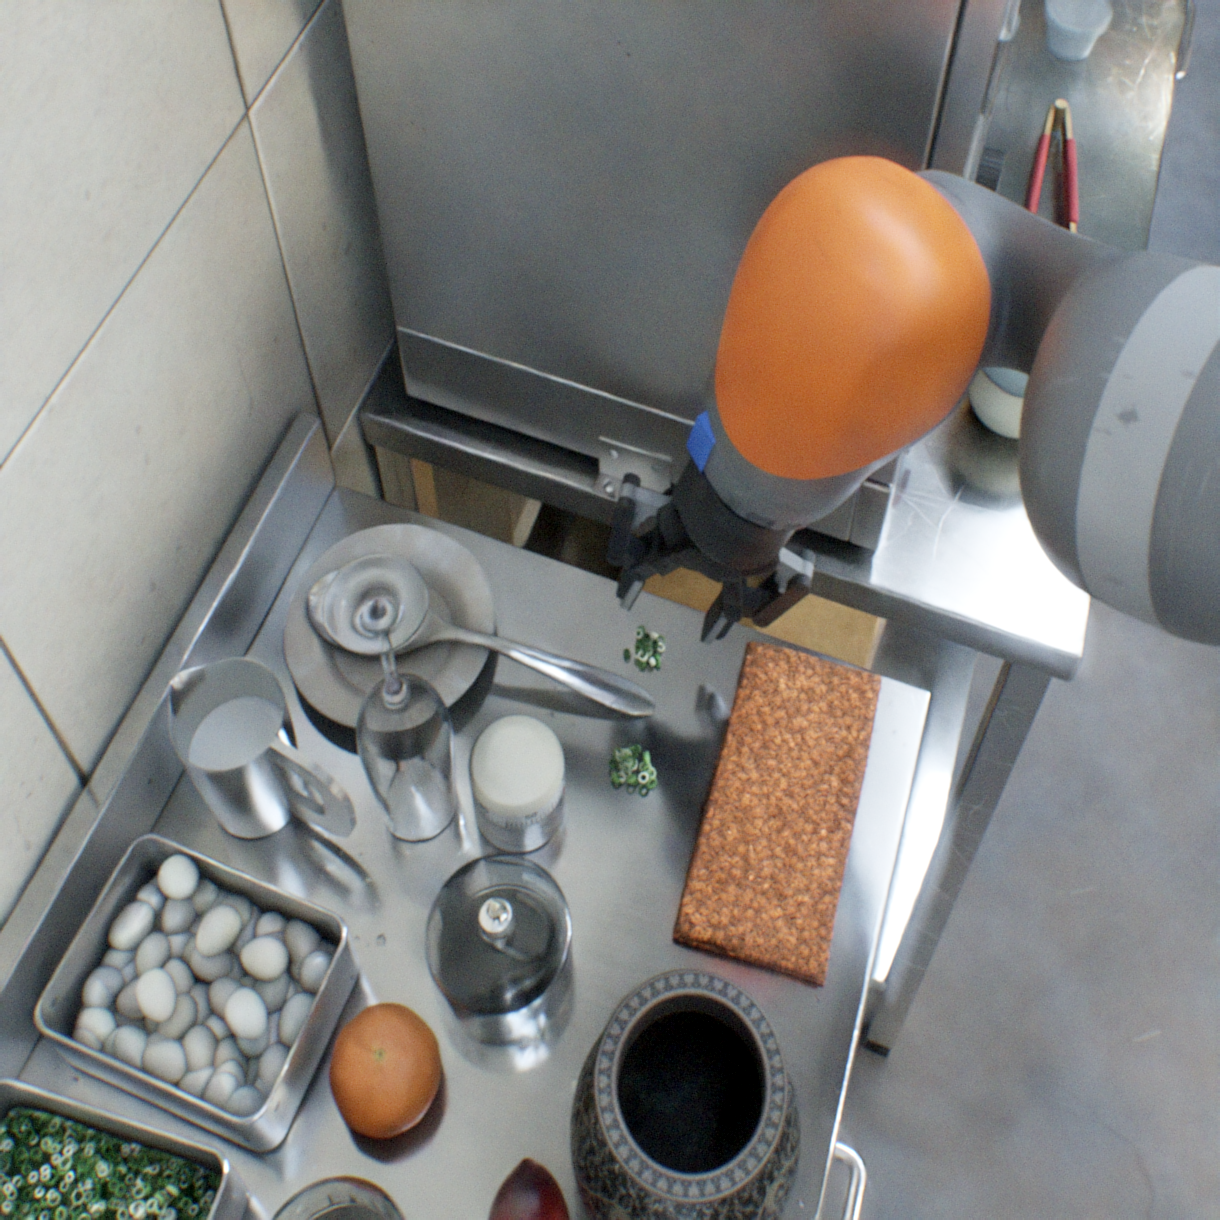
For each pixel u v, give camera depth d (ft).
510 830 2.967
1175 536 1.805
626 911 2.992
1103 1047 5.782
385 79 2.976
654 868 3.045
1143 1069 5.744
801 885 2.999
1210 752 6.507
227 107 2.802
